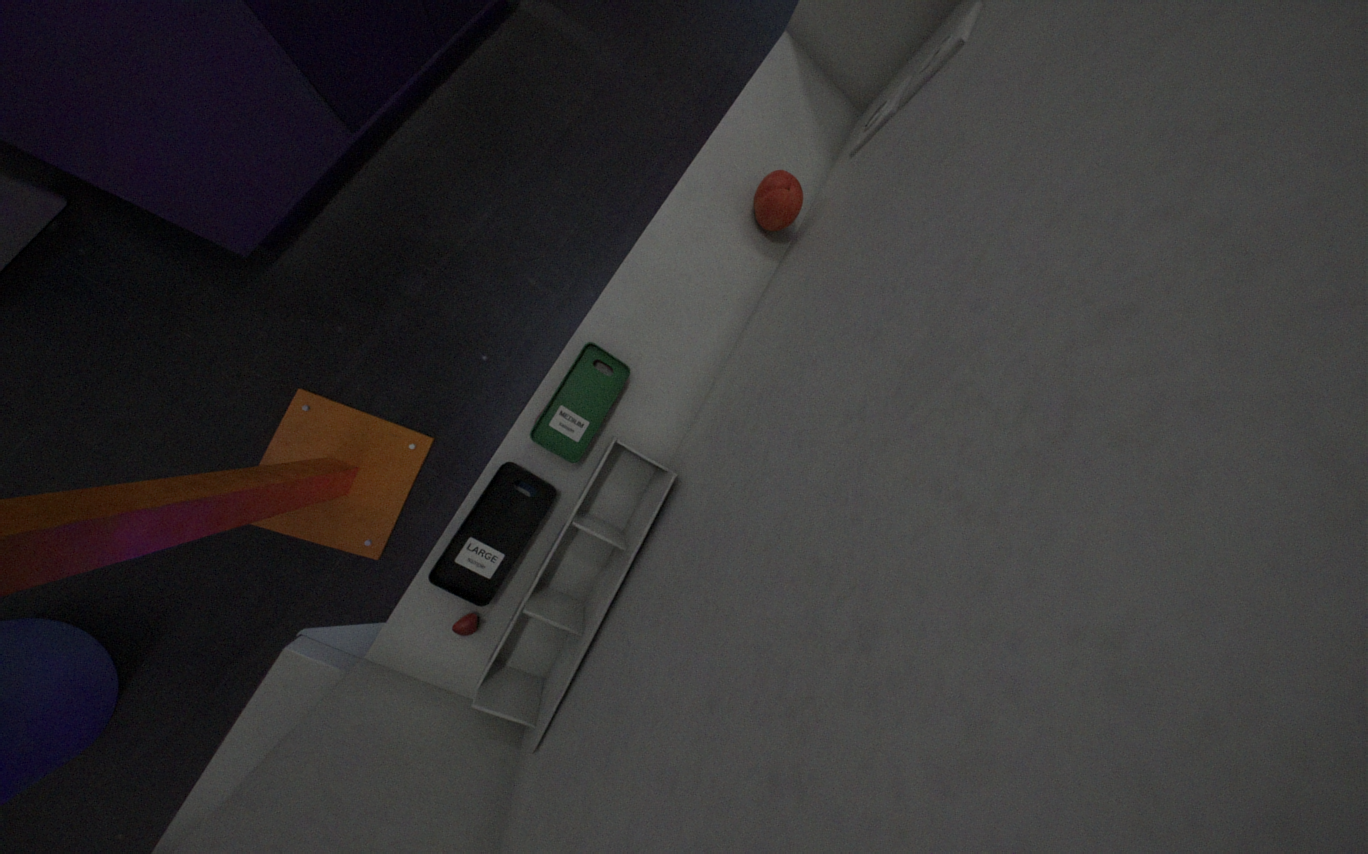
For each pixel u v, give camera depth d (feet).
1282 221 0.255
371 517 3.512
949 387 0.471
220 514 2.152
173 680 2.951
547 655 1.383
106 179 2.018
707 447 1.241
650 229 1.613
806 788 0.351
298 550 3.323
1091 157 0.454
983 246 0.555
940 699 0.297
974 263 0.553
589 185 4.444
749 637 0.548
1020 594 0.288
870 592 0.412
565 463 1.450
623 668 0.871
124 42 1.797
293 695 1.116
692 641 0.677
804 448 0.704
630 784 0.597
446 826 0.897
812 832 0.323
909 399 0.525
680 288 1.652
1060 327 0.377
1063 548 0.279
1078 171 0.462
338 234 3.528
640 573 1.141
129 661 2.854
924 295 0.625
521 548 1.344
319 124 2.969
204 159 2.403
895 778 0.293
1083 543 0.270
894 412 0.538
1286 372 0.218
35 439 2.703
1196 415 0.249
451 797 0.967
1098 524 0.268
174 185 2.330
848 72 1.958
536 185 4.224
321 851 0.720
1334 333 0.207
